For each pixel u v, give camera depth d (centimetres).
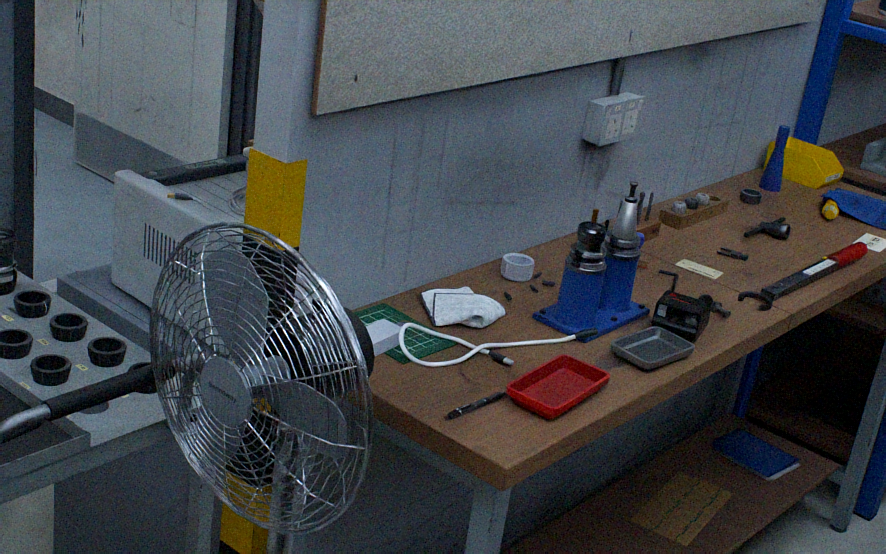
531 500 308.8
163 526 262.6
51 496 318.2
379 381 205.5
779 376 404.0
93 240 458.0
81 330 216.1
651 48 269.5
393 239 230.5
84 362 210.5
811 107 341.7
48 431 190.4
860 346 433.0
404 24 207.8
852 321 353.9
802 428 375.1
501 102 240.3
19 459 179.1
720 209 298.6
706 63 295.6
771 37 316.2
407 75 213.0
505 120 243.4
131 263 258.8
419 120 223.8
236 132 460.7
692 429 369.3
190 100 465.3
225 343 168.8
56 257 441.3
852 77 364.5
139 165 493.7
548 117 254.1
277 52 197.8
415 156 226.6
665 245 276.7
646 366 219.9
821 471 342.5
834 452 366.7
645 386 216.4
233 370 161.8
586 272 226.6
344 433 158.5
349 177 215.2
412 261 237.2
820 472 341.9
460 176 238.9
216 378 164.3
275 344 170.8
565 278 229.5
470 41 222.4
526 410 203.5
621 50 260.8
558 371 215.8
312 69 199.2
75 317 219.3
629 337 228.1
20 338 211.9
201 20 451.2
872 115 387.0
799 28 326.4
